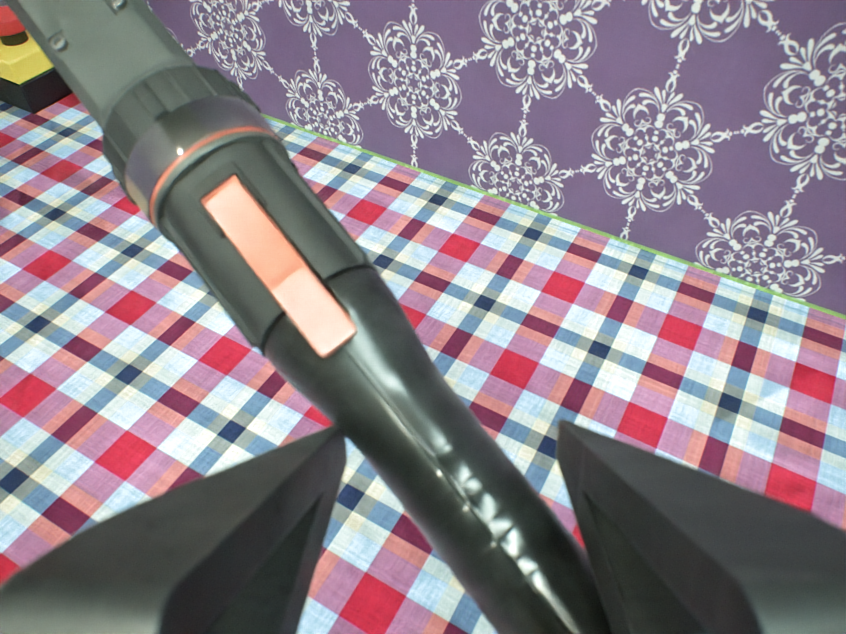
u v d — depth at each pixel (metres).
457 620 0.341
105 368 0.448
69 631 0.068
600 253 0.529
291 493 0.108
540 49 0.463
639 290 0.501
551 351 0.461
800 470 0.401
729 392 0.439
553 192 0.539
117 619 0.068
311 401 0.138
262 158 0.144
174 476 0.394
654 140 0.465
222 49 0.623
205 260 0.140
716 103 0.427
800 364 0.455
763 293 0.500
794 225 0.455
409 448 0.127
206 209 0.139
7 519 0.376
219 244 0.137
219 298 0.140
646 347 0.464
